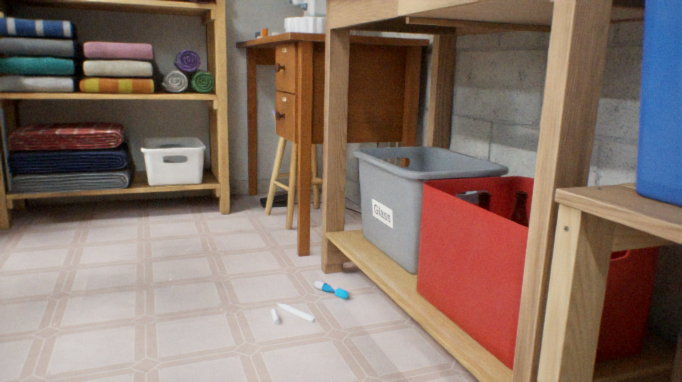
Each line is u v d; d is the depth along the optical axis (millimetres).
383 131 1874
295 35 1627
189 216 2275
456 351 970
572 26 666
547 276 746
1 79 1938
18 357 1163
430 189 1130
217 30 2135
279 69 1813
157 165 2181
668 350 995
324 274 1679
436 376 1136
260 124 2667
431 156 1650
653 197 629
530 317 769
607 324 924
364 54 1785
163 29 2411
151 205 2433
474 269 992
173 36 2433
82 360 1158
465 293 1025
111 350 1202
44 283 1551
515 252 877
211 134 2527
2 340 1231
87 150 2074
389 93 1850
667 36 581
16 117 2243
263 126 2674
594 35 681
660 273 1046
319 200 2436
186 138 2524
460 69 1662
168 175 2210
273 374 1126
